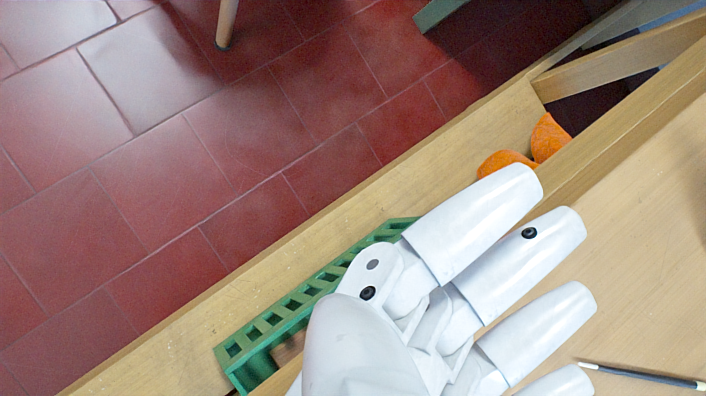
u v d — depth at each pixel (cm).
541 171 47.1
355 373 5.9
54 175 102.8
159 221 108.6
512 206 11.5
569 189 39.1
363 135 124.3
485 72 136.2
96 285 104.2
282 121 118.2
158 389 83.8
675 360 38.5
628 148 39.7
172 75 111.0
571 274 35.9
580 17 147.4
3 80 100.9
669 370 38.3
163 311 107.9
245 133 115.3
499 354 13.3
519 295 12.8
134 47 108.9
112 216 105.8
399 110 127.7
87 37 106.1
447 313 12.3
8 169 100.4
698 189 40.2
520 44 140.3
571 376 14.3
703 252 40.0
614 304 37.0
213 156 112.8
